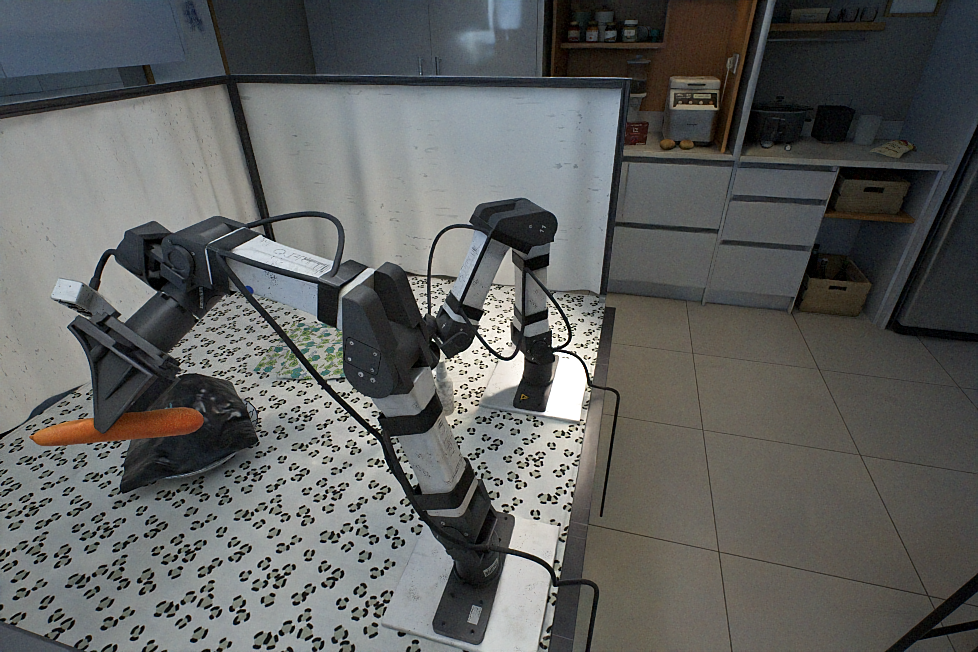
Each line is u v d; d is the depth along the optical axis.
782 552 1.680
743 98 2.510
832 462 2.014
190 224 1.394
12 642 0.118
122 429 0.576
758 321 2.949
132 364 0.553
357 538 0.801
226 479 0.909
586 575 1.621
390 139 1.437
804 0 2.728
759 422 2.218
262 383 1.149
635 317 3.009
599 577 1.614
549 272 1.500
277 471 0.923
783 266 2.872
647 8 2.918
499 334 1.313
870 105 2.883
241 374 1.180
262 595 0.723
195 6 2.166
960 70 2.425
